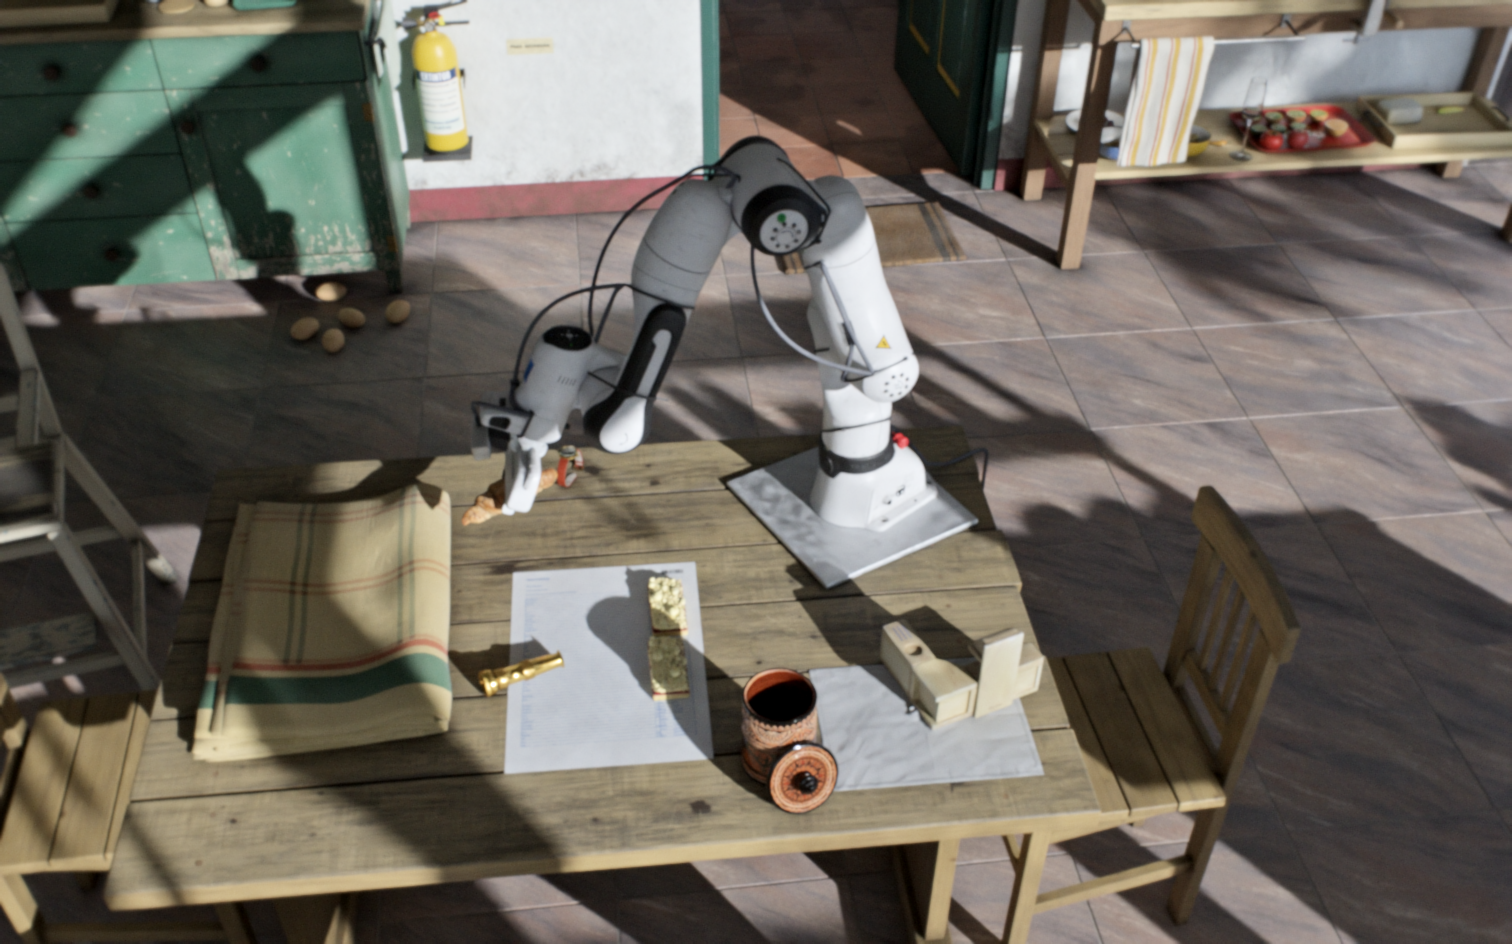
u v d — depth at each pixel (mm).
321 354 4193
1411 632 3378
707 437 3914
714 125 4701
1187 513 3694
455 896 2807
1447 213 4889
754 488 2539
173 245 4211
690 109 4642
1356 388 4116
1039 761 2093
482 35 4400
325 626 2232
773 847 1999
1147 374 4158
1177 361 4209
